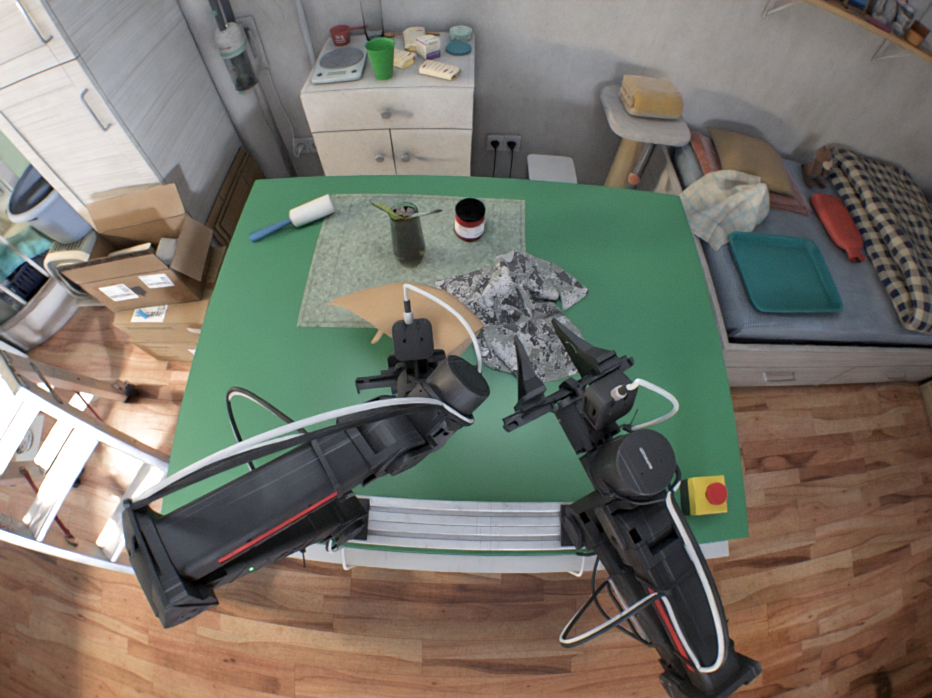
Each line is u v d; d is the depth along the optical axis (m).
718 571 1.237
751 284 1.151
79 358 1.499
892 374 1.416
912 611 1.086
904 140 1.274
